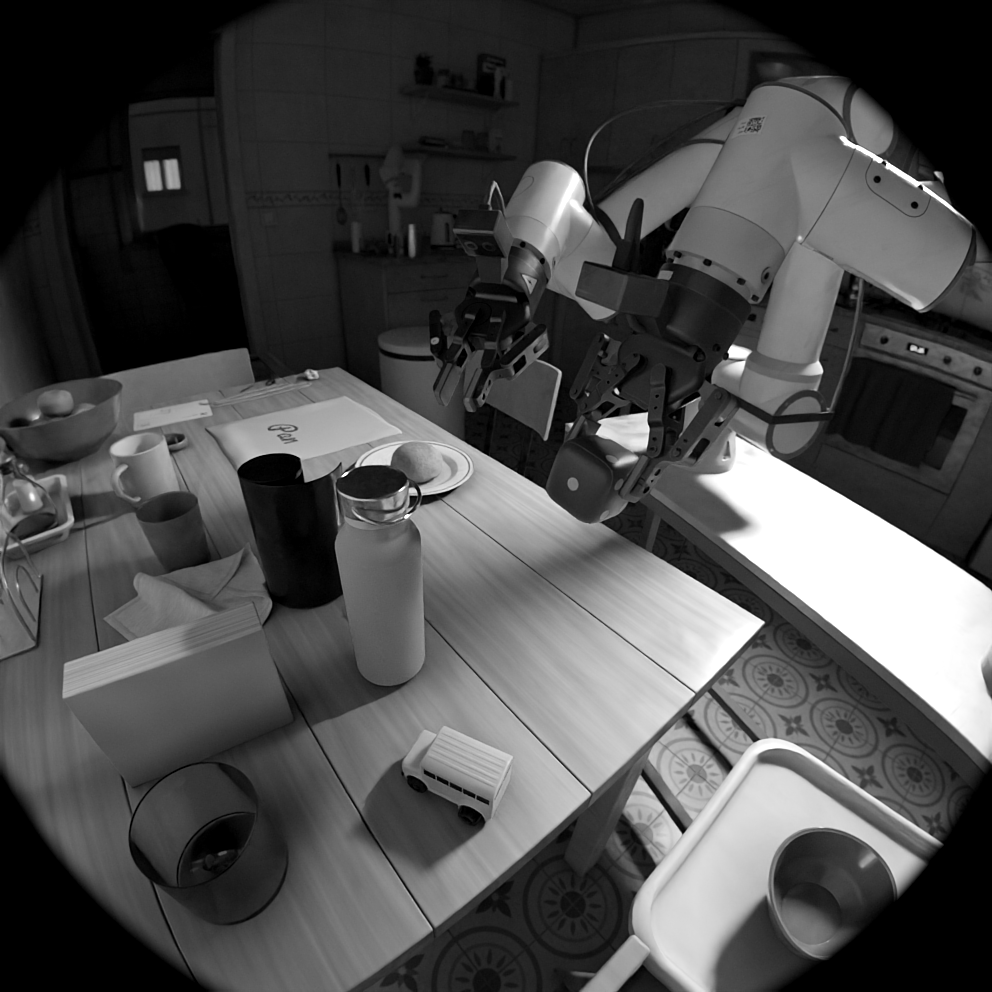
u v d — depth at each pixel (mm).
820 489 861
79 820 328
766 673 1421
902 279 290
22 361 1400
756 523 753
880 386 1924
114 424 851
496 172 3178
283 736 418
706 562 1877
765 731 1252
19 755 361
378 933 296
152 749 356
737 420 758
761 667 1441
